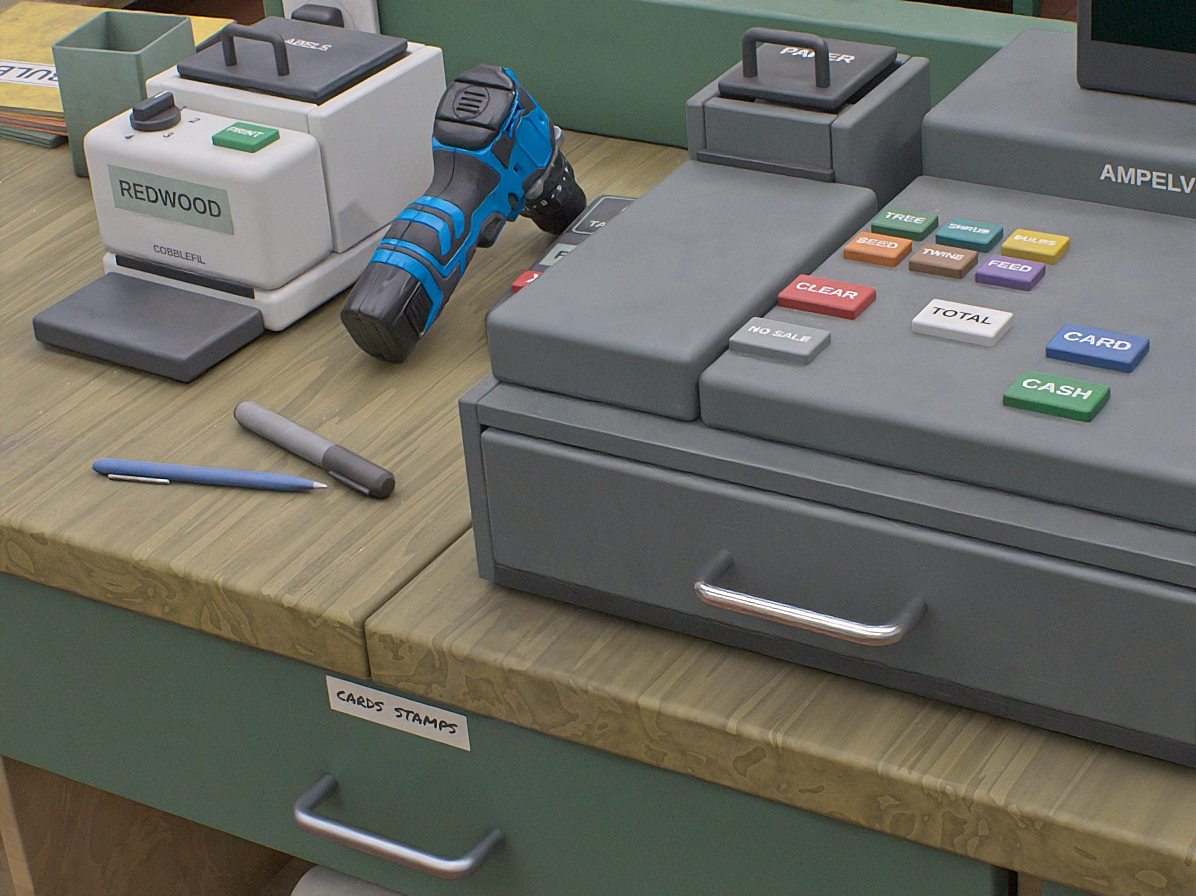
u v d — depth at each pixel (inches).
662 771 49.86
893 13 66.34
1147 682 43.99
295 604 52.11
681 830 50.36
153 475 56.69
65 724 59.64
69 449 58.42
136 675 57.30
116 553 54.41
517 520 50.15
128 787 59.49
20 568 56.38
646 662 49.17
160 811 69.27
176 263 63.25
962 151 53.70
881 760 45.89
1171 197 51.63
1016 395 45.19
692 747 47.97
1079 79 54.17
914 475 45.84
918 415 45.35
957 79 65.02
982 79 55.23
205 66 64.28
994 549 44.54
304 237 62.17
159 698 57.25
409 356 60.39
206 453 57.74
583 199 65.39
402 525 54.33
